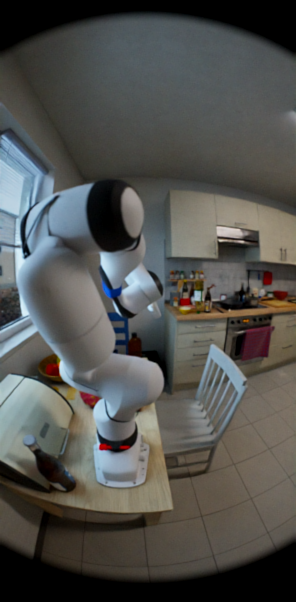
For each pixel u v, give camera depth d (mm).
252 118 588
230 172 1463
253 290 1970
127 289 575
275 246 1677
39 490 195
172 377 1605
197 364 1567
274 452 677
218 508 389
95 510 182
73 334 203
